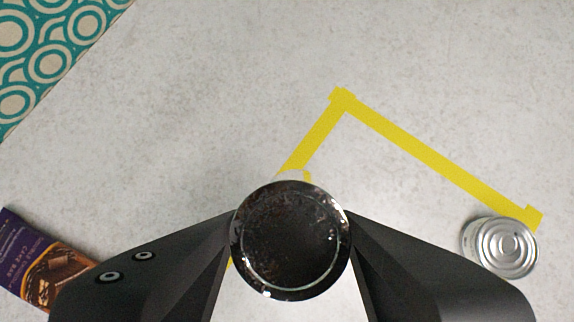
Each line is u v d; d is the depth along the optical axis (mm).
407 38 445
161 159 411
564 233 389
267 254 121
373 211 396
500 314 66
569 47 441
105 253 387
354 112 423
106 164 410
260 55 441
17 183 406
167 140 417
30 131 420
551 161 408
